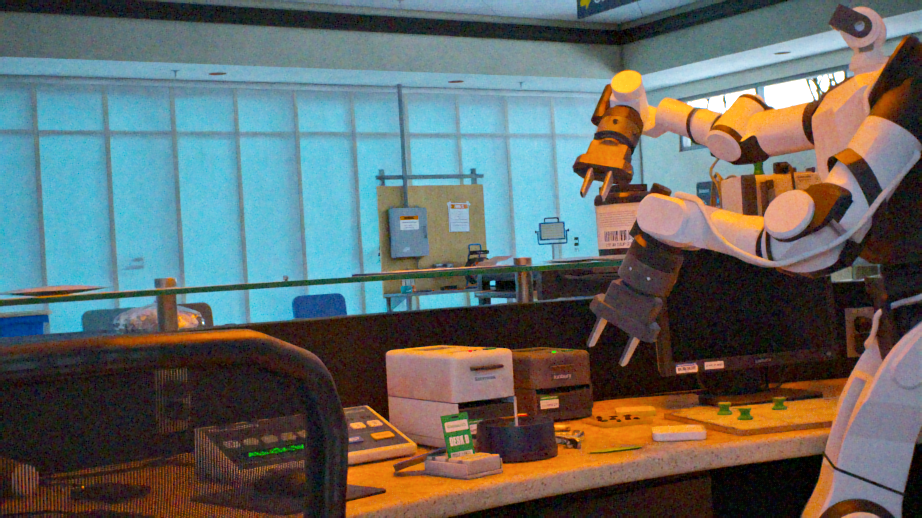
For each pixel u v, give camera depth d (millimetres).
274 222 11429
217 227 11135
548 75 12096
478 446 2054
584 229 13331
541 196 13041
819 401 2484
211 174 11119
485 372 2175
